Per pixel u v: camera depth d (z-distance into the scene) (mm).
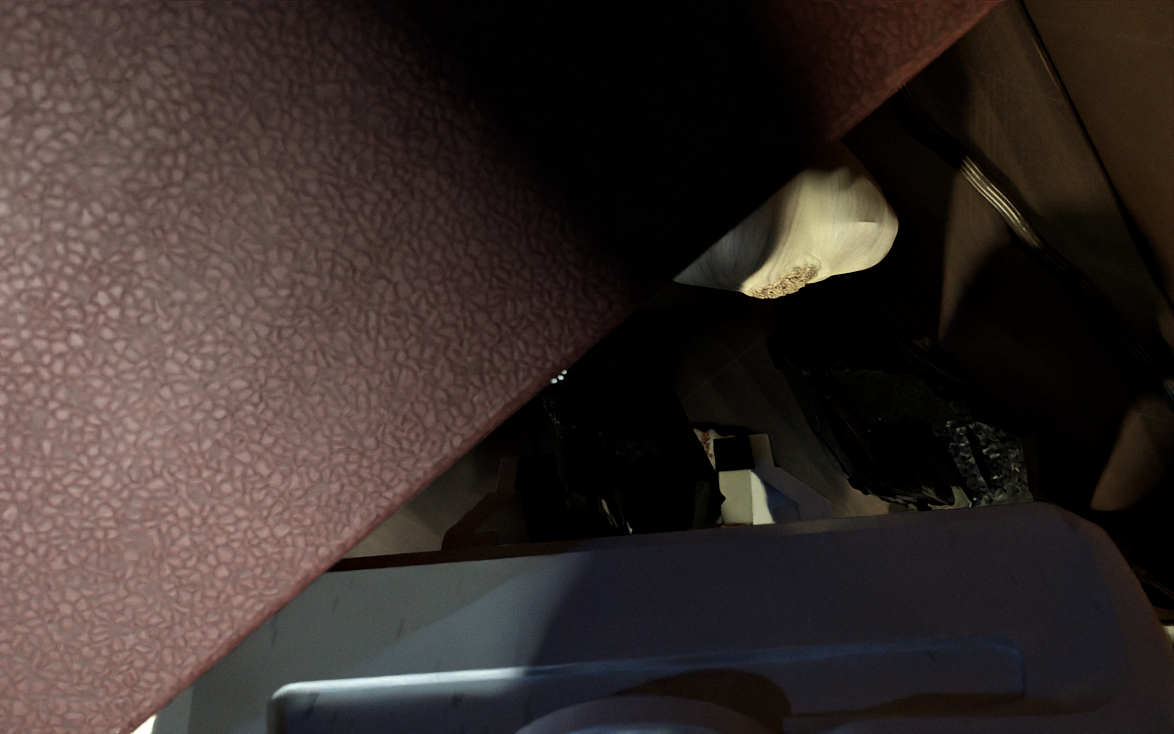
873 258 288
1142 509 408
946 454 270
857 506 376
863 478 323
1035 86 330
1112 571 192
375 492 160
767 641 192
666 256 156
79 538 152
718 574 209
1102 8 287
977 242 346
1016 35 322
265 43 133
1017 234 344
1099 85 316
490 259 150
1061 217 350
